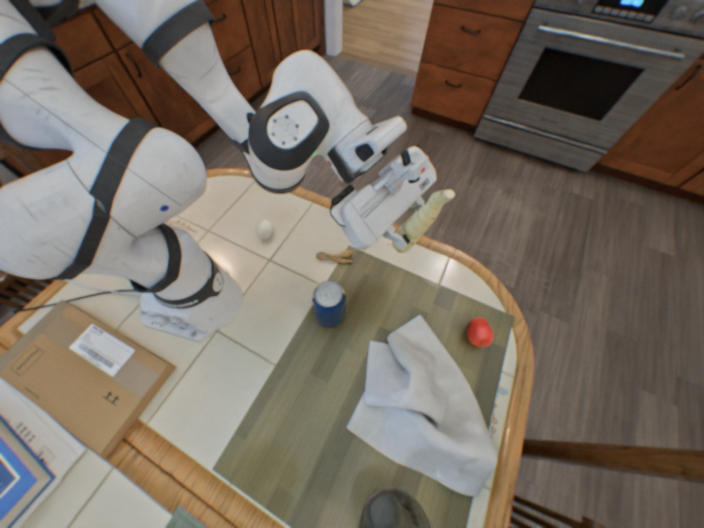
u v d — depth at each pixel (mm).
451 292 652
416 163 371
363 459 493
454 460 451
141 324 620
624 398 1224
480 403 536
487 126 1924
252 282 671
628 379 1263
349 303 640
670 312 1418
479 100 1867
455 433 487
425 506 461
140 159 324
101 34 1285
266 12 1996
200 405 539
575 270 1542
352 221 413
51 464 487
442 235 1666
